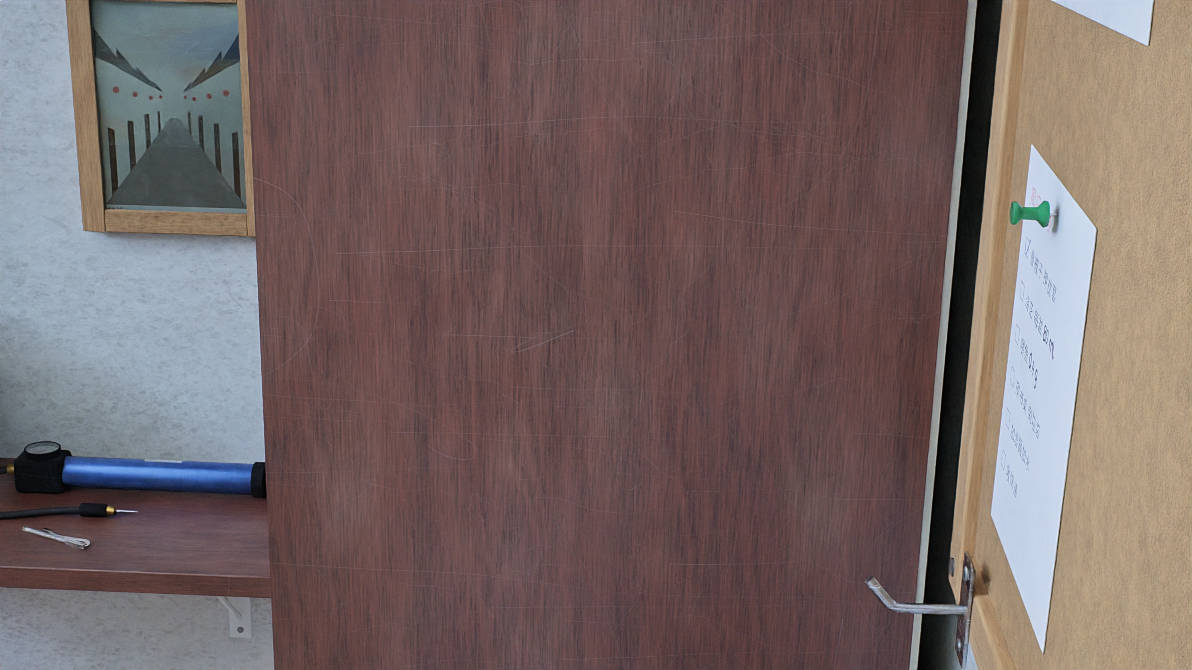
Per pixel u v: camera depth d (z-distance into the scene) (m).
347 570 0.799
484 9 0.714
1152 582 0.457
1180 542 0.434
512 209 0.741
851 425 0.765
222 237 1.713
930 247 0.737
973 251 0.808
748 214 0.736
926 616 0.909
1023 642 0.613
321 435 0.778
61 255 1.727
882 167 0.727
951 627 0.832
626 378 0.763
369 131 0.733
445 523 0.789
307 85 0.728
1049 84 0.603
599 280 0.749
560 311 0.754
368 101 0.729
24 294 1.742
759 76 0.718
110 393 1.772
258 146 0.737
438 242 0.747
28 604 1.854
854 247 0.739
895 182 0.729
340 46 0.722
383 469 0.782
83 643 1.866
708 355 0.757
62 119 1.683
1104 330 0.516
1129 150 0.495
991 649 0.641
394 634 0.808
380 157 0.736
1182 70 0.446
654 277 0.747
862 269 0.742
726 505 0.780
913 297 0.745
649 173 0.733
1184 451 0.433
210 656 1.863
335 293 0.756
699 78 0.719
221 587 1.556
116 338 1.753
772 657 0.803
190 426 1.779
